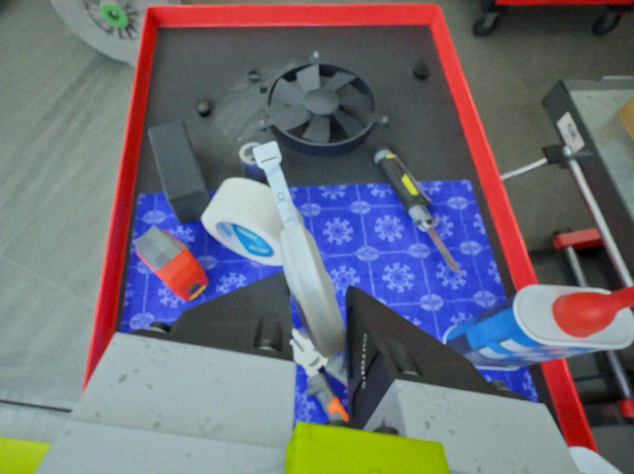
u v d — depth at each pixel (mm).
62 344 1209
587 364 1258
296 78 604
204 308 108
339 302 483
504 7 1784
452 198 561
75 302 1269
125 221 519
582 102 765
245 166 530
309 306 126
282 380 85
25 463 68
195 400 77
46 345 1205
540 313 319
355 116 623
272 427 76
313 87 571
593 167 724
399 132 613
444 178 577
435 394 93
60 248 1350
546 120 1728
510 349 351
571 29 2023
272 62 669
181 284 426
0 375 1161
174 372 81
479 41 1946
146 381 78
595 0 1788
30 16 1870
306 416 424
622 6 1828
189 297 458
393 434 72
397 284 497
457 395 94
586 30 2025
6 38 1796
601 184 708
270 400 81
